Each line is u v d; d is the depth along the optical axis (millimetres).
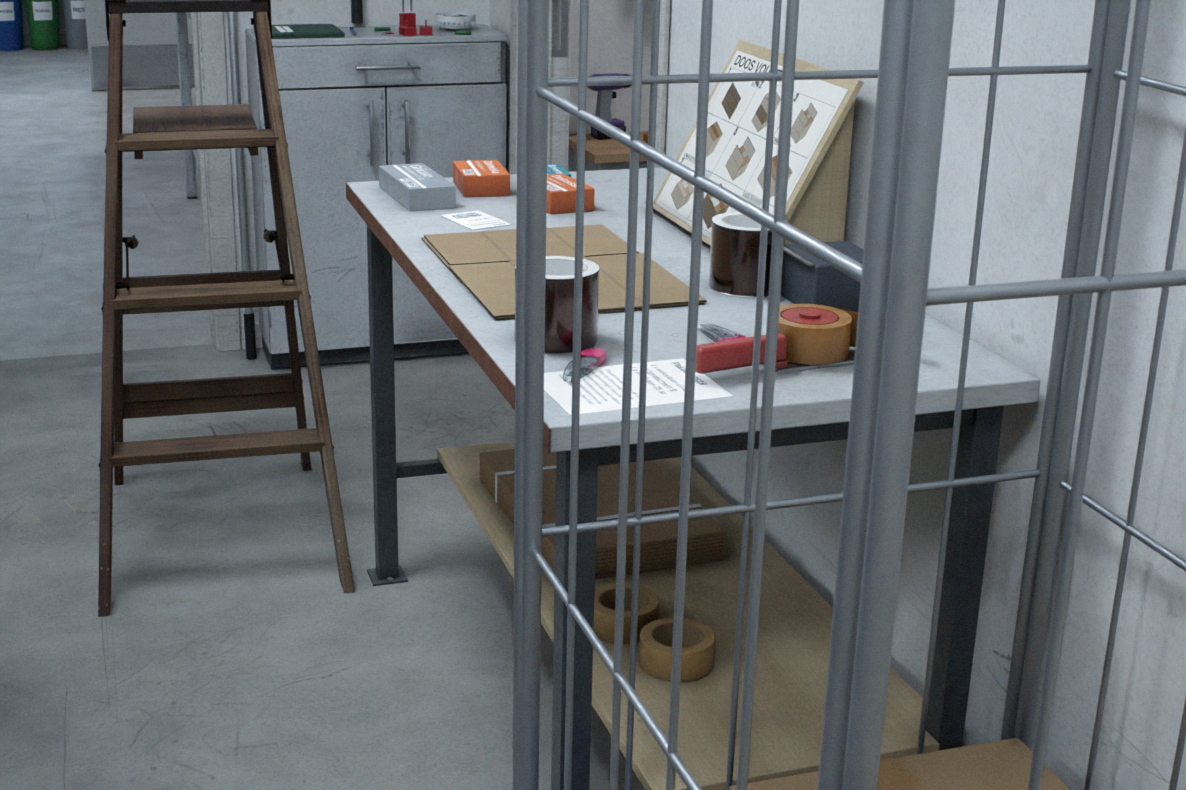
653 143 1658
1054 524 1960
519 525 1755
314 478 3664
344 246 4257
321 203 4198
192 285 3088
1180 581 1808
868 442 961
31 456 3743
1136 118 1810
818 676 2359
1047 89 1969
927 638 2382
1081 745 2023
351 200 2915
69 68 9238
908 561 2418
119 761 2559
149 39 8514
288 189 3058
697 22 3019
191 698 2747
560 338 2042
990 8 2073
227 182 4344
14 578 3153
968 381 1988
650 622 2405
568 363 2015
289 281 3129
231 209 4372
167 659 2870
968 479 1938
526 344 1652
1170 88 1679
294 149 4127
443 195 2768
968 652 2156
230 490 3587
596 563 2632
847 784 1014
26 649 2889
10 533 3346
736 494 3043
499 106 4264
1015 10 2019
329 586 3158
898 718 2253
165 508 3487
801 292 2255
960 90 2161
